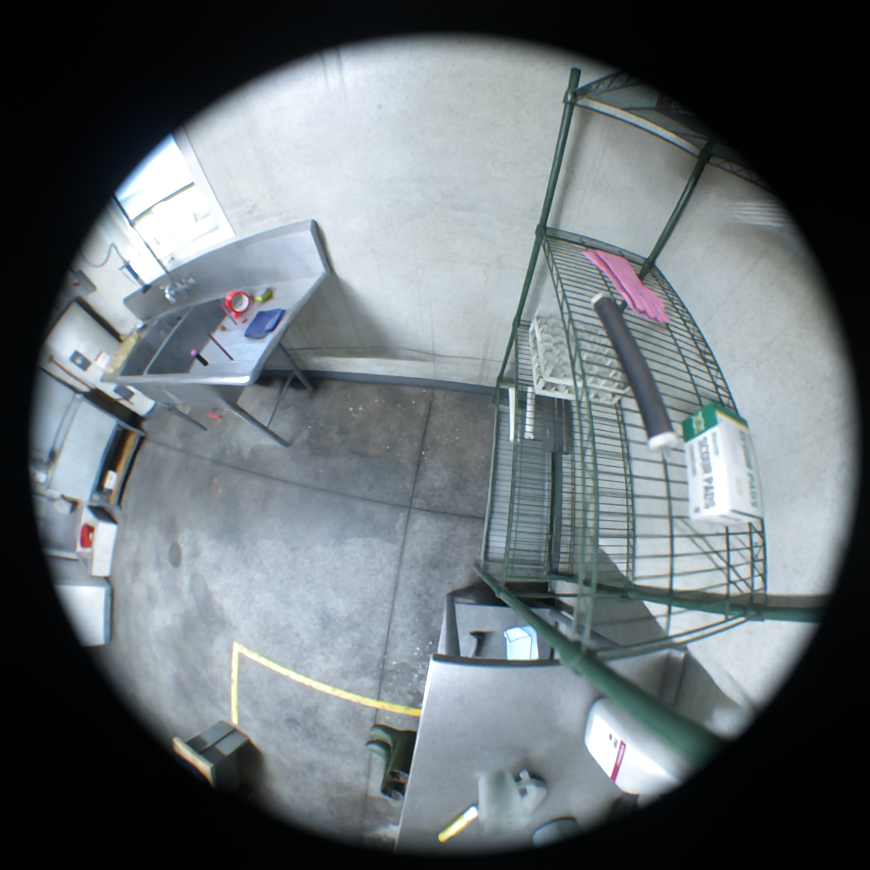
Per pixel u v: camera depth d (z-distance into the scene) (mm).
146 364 937
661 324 578
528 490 1396
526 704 323
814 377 136
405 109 308
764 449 252
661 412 257
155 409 1641
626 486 706
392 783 507
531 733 290
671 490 520
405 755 639
